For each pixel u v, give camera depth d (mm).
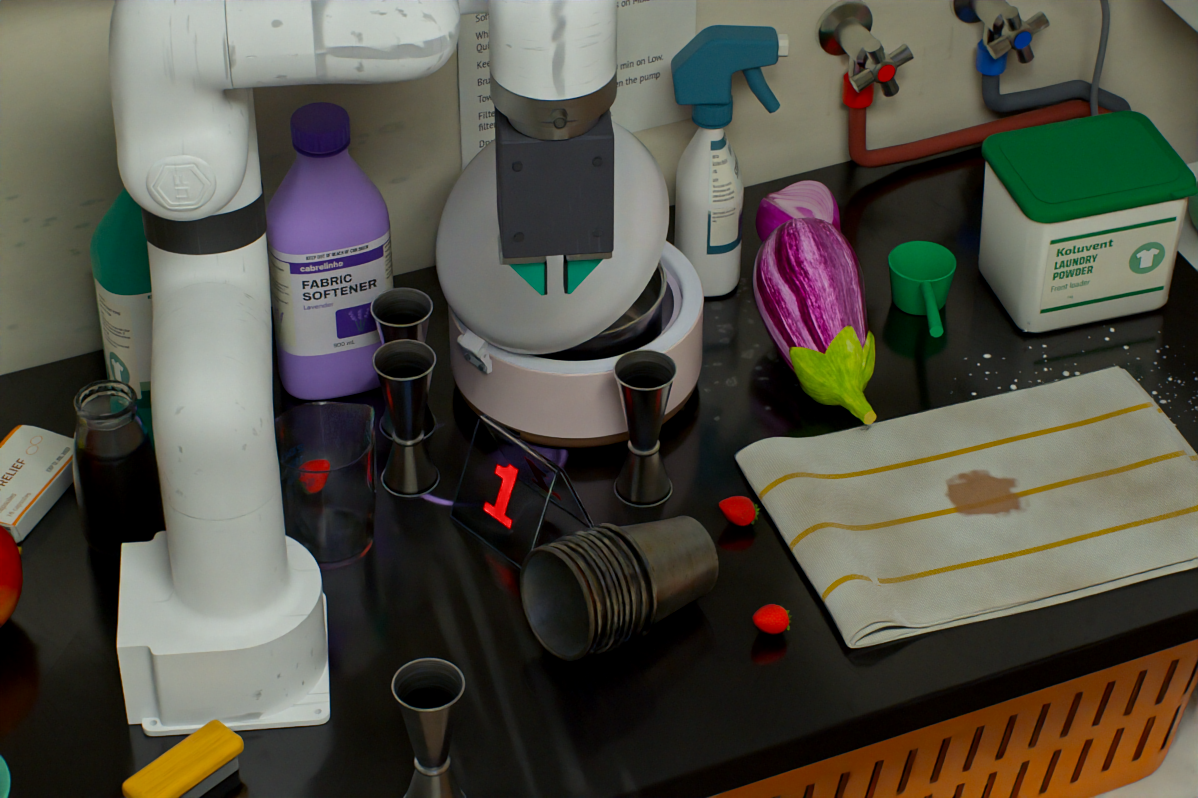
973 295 2320
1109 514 2103
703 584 2005
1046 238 2210
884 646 2004
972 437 2171
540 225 1738
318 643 1952
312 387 2202
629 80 2318
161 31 1613
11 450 2137
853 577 2027
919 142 2456
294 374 2196
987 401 2207
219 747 1888
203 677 1909
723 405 2211
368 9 1618
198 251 1865
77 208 2179
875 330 2284
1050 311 2262
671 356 2135
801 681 1977
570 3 1627
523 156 1704
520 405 2137
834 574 2032
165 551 1970
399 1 1619
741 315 2299
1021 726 2214
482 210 2118
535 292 2075
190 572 1888
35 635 2014
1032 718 2213
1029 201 2202
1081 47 2504
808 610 2033
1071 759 2283
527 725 1945
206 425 1795
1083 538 2081
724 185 2252
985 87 2435
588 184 1722
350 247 2126
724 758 1921
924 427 2181
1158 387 2227
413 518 2109
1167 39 2541
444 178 2306
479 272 2103
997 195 2262
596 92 1674
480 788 1900
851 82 2332
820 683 1976
